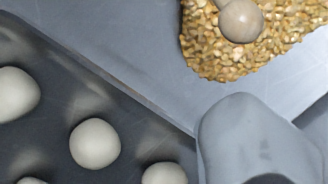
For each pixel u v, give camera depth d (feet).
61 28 0.827
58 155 0.971
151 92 0.956
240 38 0.464
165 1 0.848
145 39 0.882
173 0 0.851
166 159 1.057
